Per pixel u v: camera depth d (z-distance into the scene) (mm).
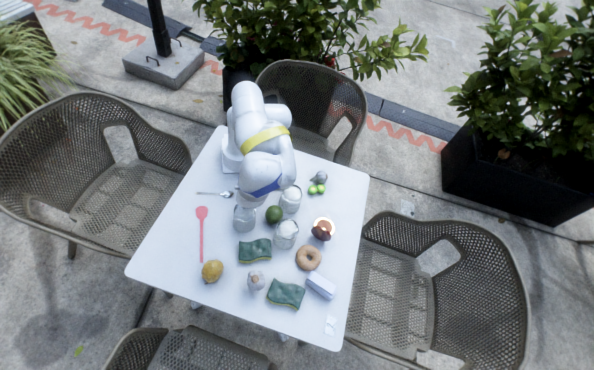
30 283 1501
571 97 1573
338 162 1605
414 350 1183
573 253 2142
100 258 1620
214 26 1784
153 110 2287
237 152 1113
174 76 2365
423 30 3769
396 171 2323
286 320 902
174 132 2197
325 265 1020
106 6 2960
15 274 1513
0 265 1526
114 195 1360
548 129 1896
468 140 2134
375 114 2671
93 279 1556
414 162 2410
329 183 1223
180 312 1532
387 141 2500
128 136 2111
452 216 2159
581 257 2133
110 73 2444
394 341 1191
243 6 1828
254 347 1495
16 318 1410
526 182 1994
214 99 2461
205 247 991
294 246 1042
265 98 2157
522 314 972
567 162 2165
